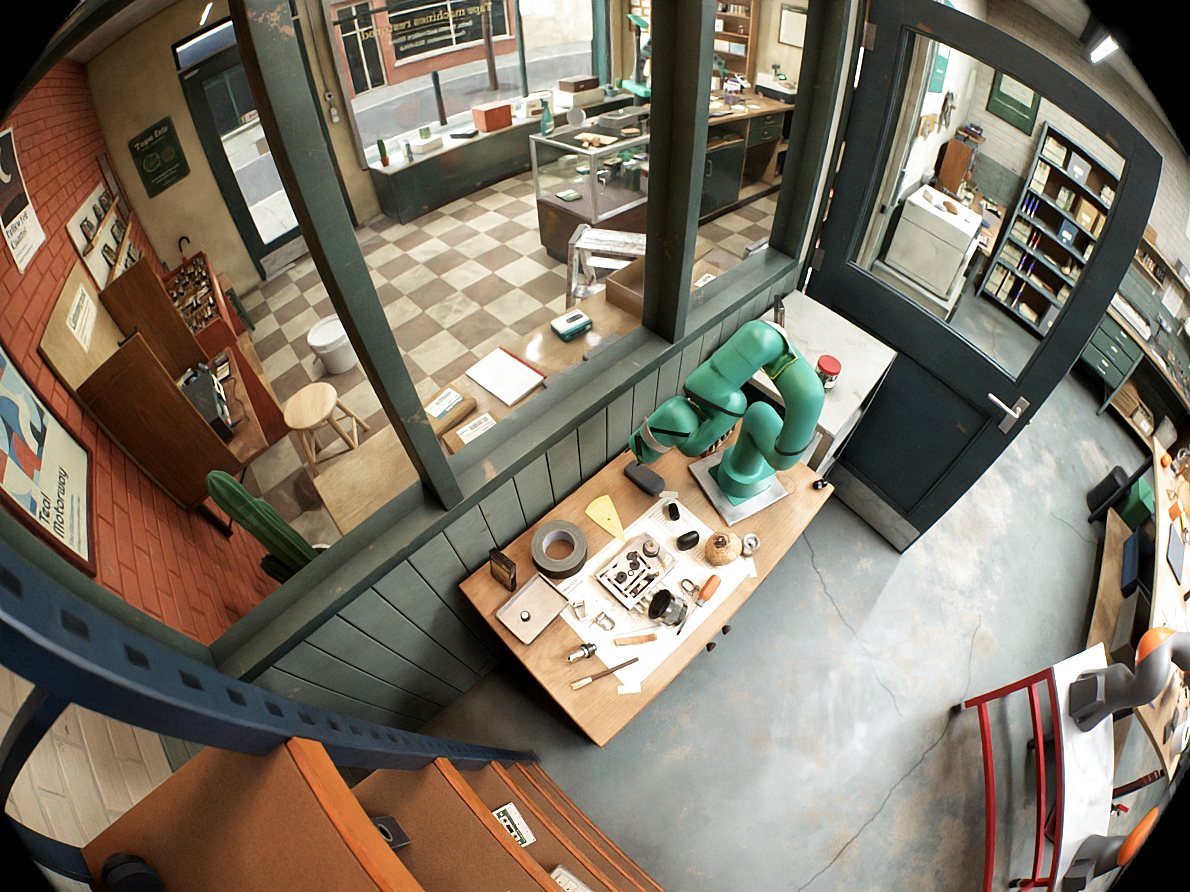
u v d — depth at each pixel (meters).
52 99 0.621
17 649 0.088
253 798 0.260
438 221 3.914
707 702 1.682
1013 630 1.655
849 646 1.750
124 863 0.153
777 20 3.065
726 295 1.328
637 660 1.002
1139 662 0.623
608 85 4.513
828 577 1.937
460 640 1.404
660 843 1.379
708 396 0.864
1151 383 2.009
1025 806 1.131
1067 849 0.556
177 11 1.416
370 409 2.617
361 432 2.522
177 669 0.209
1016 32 1.419
